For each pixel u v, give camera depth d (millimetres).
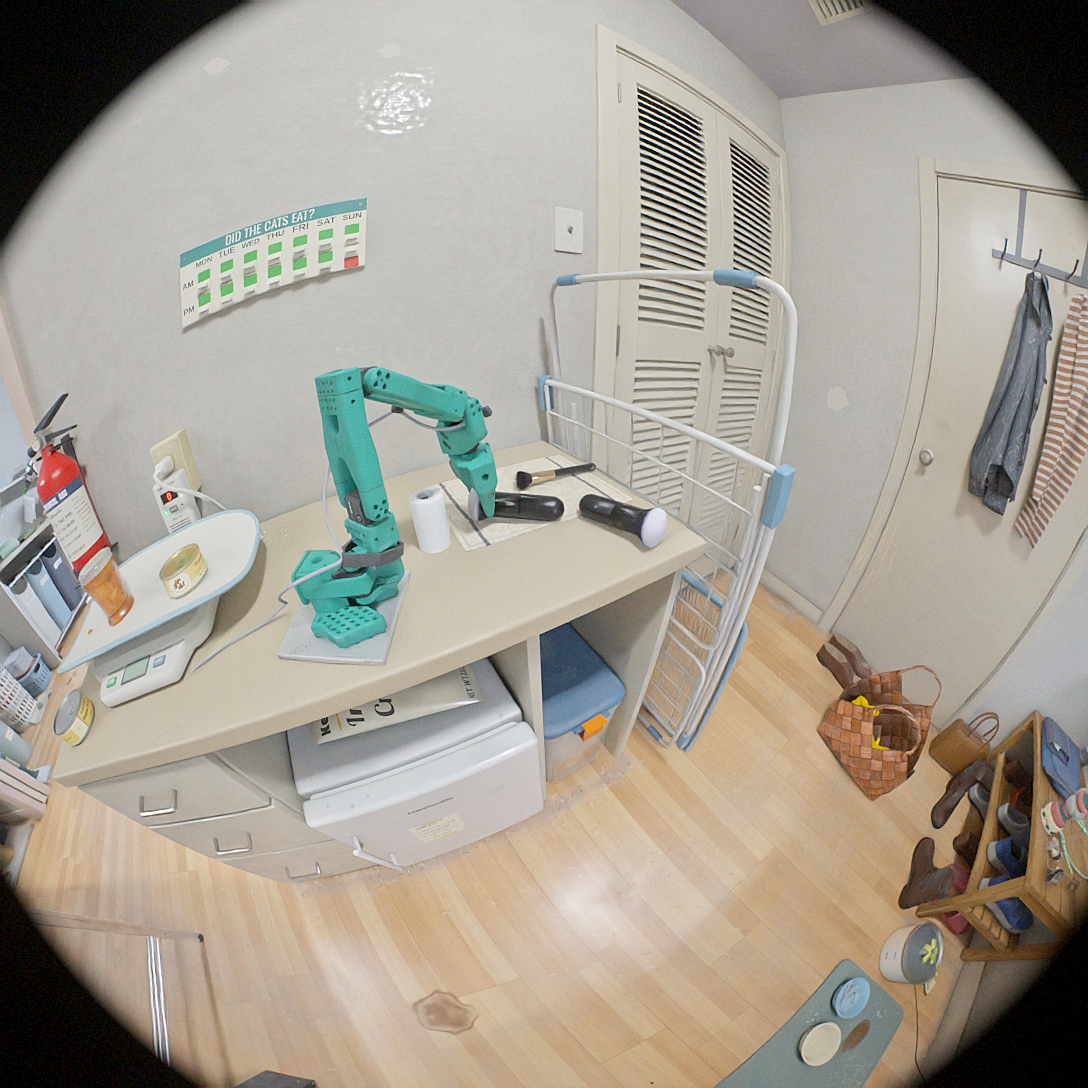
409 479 661
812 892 524
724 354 986
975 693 639
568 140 394
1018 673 444
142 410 283
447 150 329
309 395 506
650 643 677
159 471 310
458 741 548
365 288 452
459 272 522
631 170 496
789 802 803
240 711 252
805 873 587
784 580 1531
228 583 306
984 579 617
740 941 464
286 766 437
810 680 1175
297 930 399
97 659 185
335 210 315
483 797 581
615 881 686
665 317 812
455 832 632
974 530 637
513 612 392
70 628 877
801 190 617
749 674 1232
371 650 330
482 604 400
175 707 225
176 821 216
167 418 332
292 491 575
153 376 271
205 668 281
